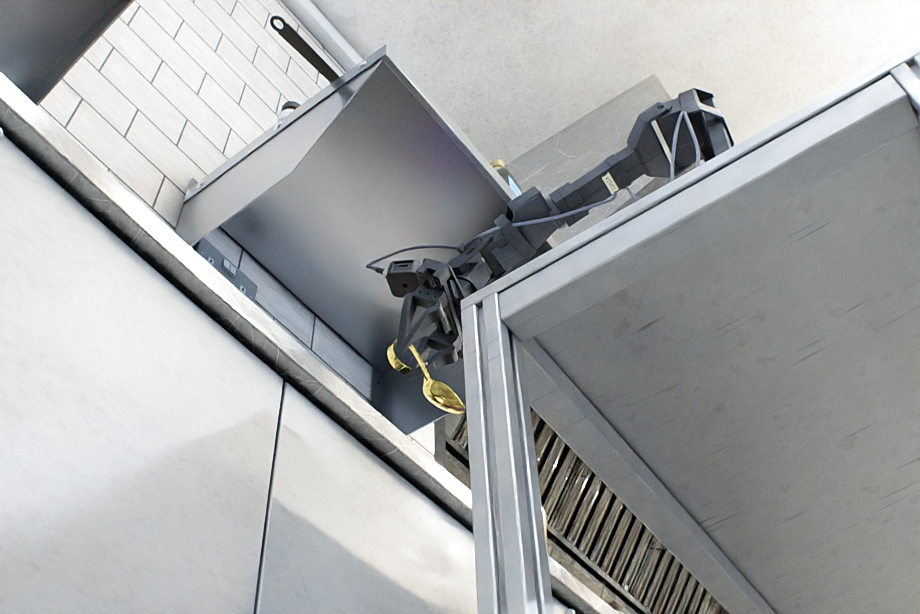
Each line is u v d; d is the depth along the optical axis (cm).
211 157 181.5
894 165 79.9
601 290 83.6
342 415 95.5
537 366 89.3
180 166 170.6
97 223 78.6
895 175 80.6
